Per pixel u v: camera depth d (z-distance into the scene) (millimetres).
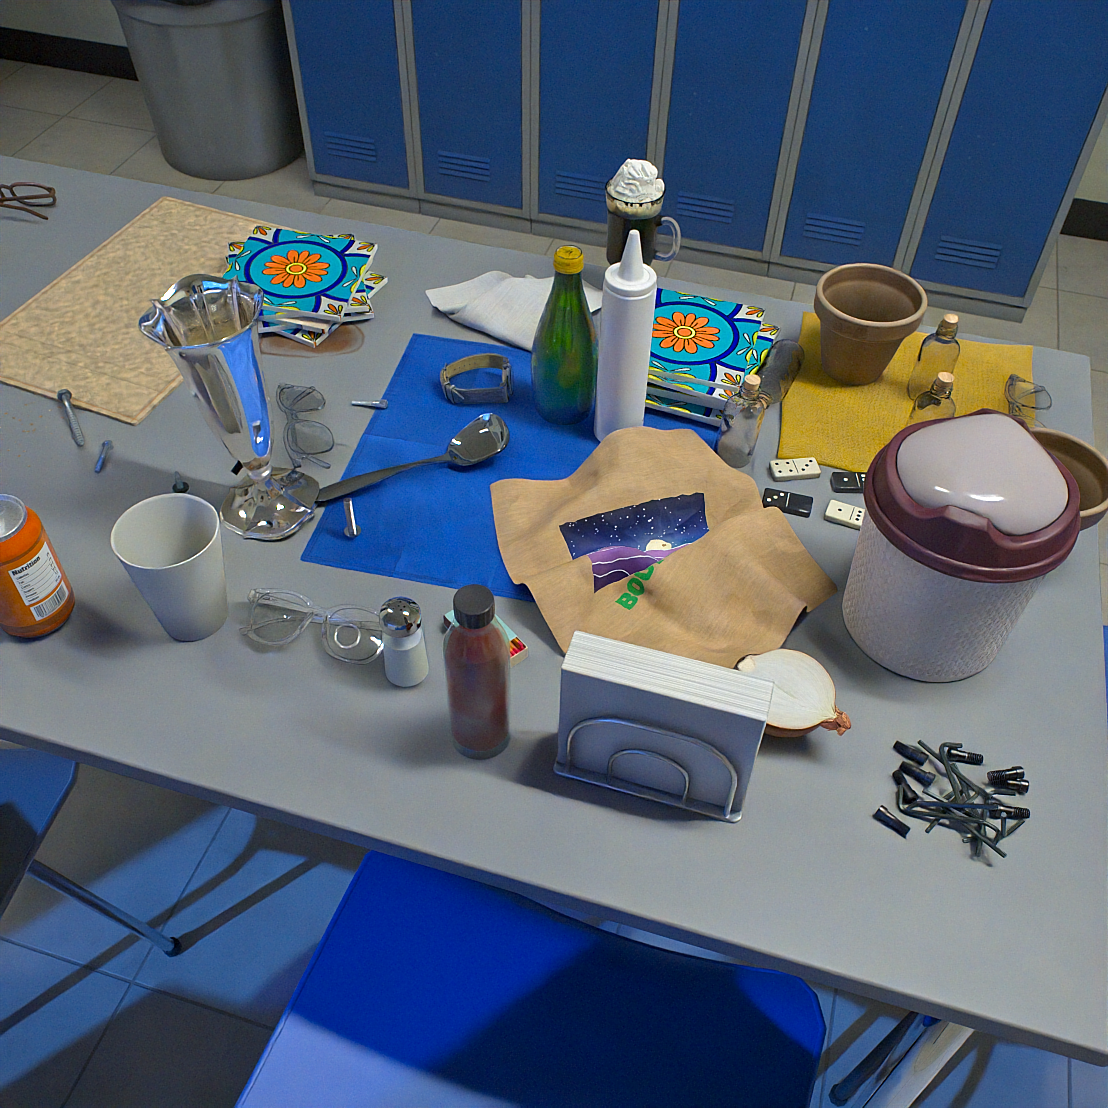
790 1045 981
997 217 2374
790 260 2592
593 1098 971
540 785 854
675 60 2339
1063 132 2212
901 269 2527
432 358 1214
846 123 2327
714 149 2453
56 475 1079
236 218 1397
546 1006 1023
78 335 1226
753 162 2448
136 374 1180
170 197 1437
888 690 921
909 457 843
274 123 2860
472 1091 975
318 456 1104
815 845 823
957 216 2399
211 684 913
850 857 817
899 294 1173
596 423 1114
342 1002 1007
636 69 2377
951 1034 883
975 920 786
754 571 948
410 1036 998
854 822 837
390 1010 1010
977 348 1241
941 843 826
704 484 1039
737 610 948
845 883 803
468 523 1043
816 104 2317
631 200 1181
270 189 2891
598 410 1099
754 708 752
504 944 1059
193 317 924
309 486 1057
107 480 1075
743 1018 1006
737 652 914
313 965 1019
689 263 2689
